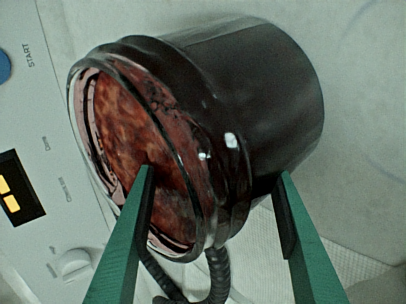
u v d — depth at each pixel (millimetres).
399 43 87
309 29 108
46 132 286
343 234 142
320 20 103
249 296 241
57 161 306
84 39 240
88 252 383
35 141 284
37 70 255
